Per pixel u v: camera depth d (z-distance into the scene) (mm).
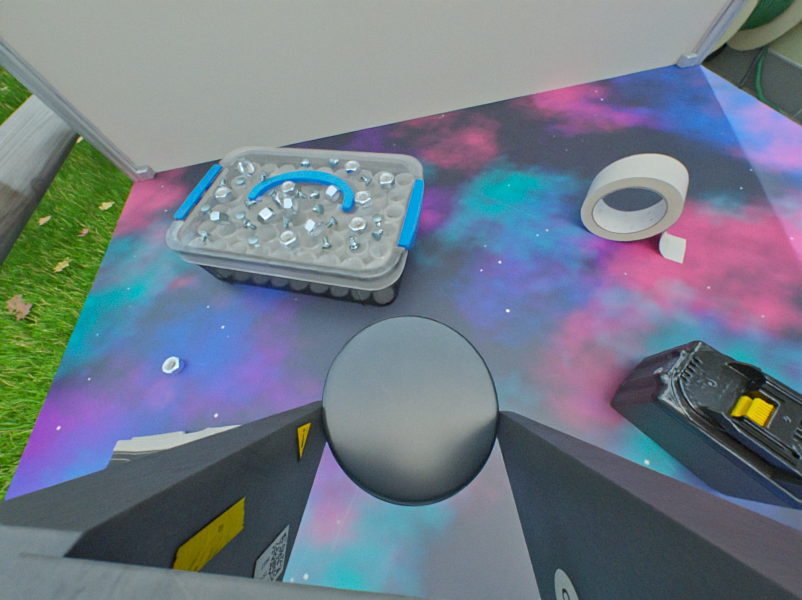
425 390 113
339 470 261
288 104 465
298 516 89
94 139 438
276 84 437
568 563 62
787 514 218
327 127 509
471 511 237
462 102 517
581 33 457
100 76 389
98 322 368
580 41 467
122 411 307
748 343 281
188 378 319
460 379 116
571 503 62
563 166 427
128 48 371
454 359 119
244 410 296
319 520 244
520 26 433
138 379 324
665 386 215
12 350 1201
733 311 297
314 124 500
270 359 321
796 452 176
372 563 227
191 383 316
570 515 62
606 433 255
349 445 102
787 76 1471
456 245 374
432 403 111
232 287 375
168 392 313
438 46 435
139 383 321
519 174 428
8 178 379
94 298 389
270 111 469
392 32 409
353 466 99
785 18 1380
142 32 360
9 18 330
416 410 109
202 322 353
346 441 103
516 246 364
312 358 316
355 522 241
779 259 321
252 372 315
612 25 456
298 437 86
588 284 328
